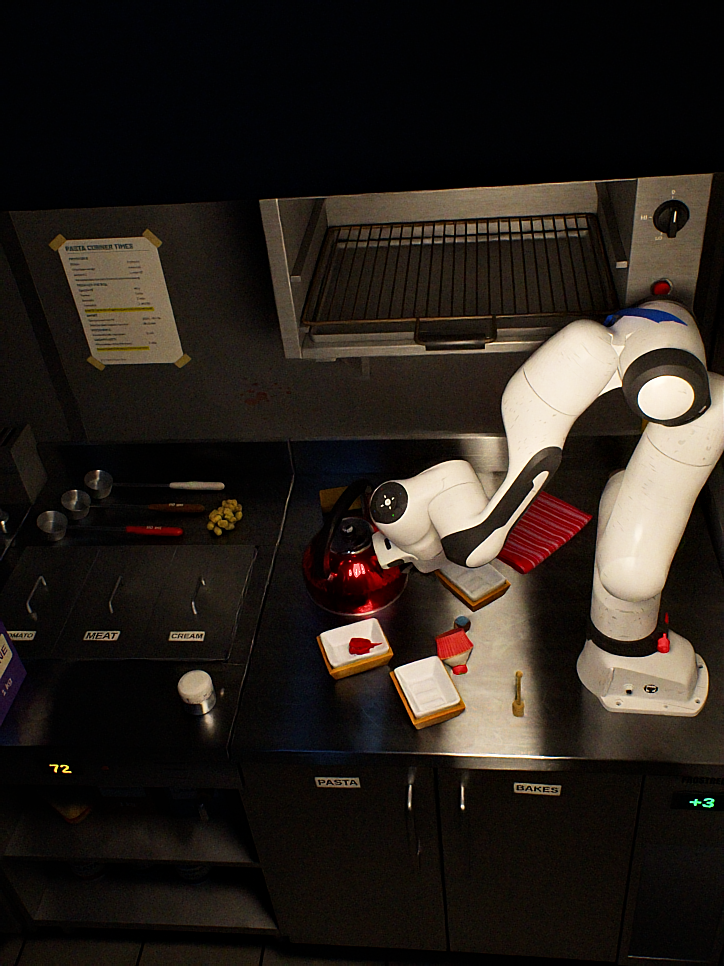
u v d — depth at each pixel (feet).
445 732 5.318
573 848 5.746
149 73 2.076
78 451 7.393
